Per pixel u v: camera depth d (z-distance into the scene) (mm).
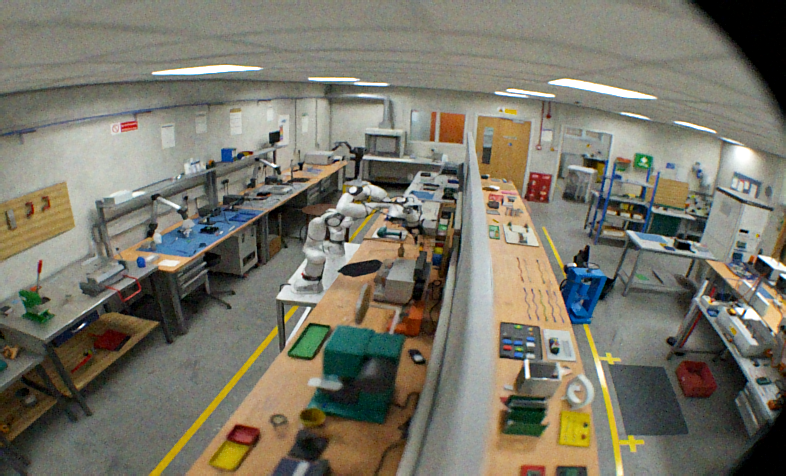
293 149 7147
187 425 2574
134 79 2910
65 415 2521
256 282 4640
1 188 2327
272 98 5660
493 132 7854
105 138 3169
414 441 1375
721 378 2583
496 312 2559
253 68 2704
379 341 1638
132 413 2637
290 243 5735
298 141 7283
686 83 875
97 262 3168
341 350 1583
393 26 893
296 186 5831
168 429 2520
